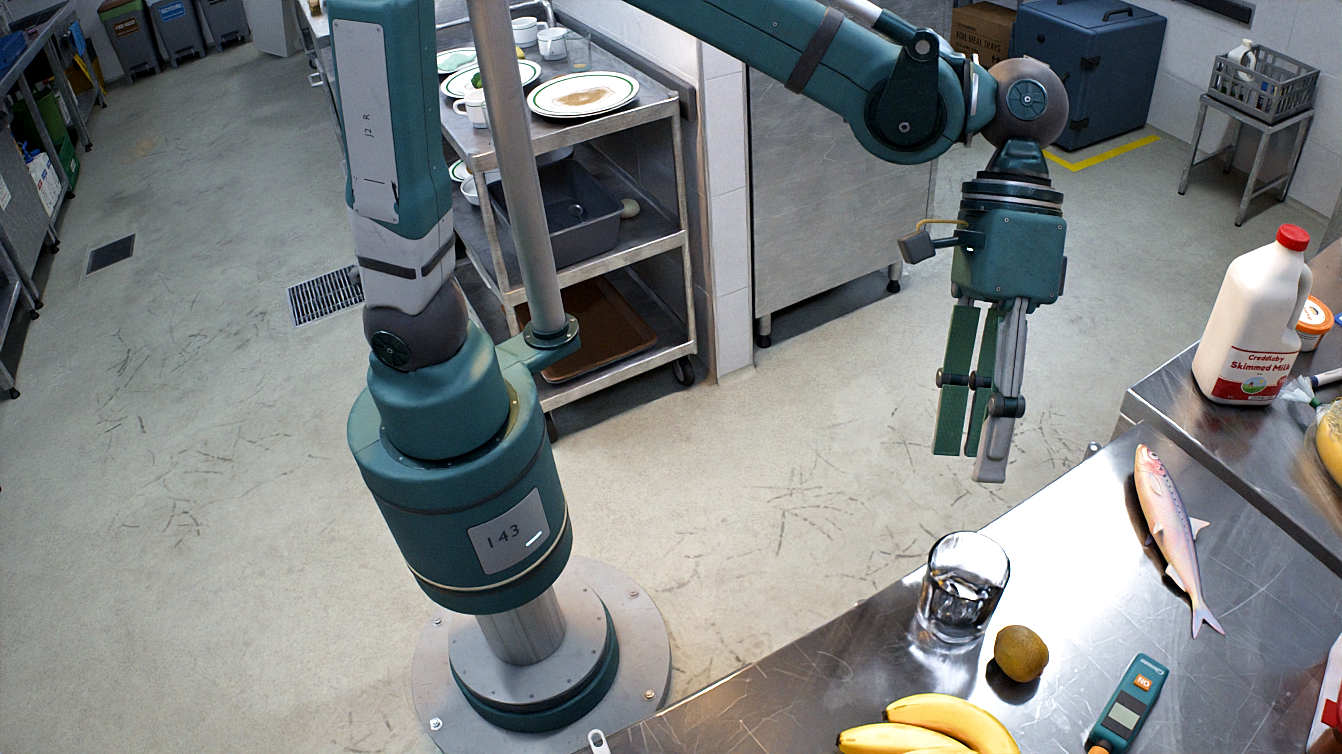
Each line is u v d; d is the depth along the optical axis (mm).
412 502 1088
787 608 1752
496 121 1037
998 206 640
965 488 1974
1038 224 624
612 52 2080
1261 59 2804
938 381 751
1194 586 735
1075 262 2697
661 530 1947
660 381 2363
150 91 5206
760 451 2126
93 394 2485
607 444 2181
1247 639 689
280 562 1912
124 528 2006
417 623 1767
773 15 634
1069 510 845
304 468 2168
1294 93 2547
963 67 647
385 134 802
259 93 4747
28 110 3827
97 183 3966
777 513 1963
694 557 1878
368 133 807
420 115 820
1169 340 2344
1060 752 635
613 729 1504
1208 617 713
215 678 1645
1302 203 2915
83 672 1636
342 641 1730
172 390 2474
